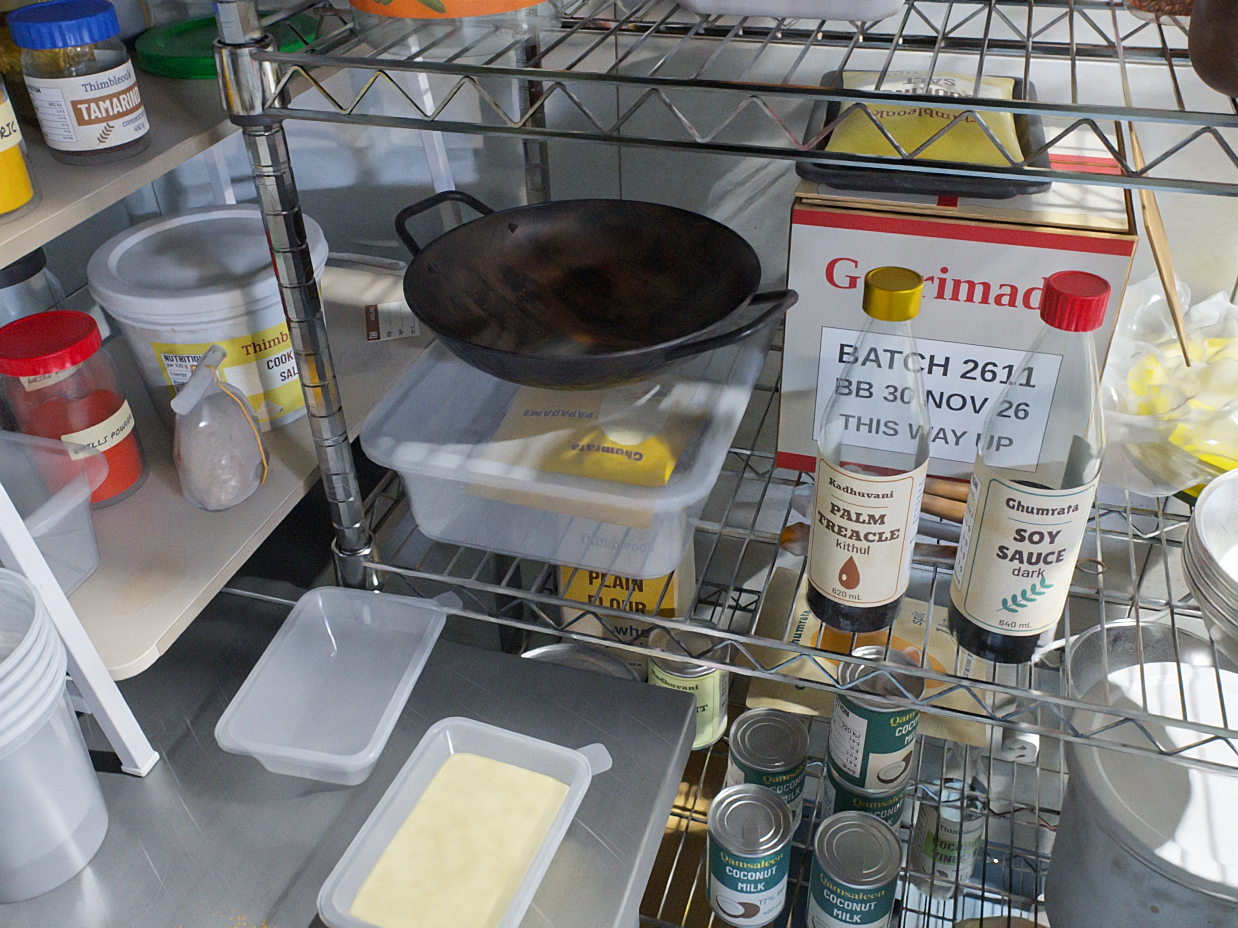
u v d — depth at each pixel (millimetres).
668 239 939
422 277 867
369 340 1049
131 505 850
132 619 746
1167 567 823
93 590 771
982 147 772
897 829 1045
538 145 1089
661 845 1257
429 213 1250
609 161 1148
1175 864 804
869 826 969
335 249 1318
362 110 1201
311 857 684
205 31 921
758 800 994
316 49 747
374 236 1290
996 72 986
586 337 915
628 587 1184
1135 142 864
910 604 1221
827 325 848
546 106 1134
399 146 1213
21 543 639
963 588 732
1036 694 723
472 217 1236
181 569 787
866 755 966
